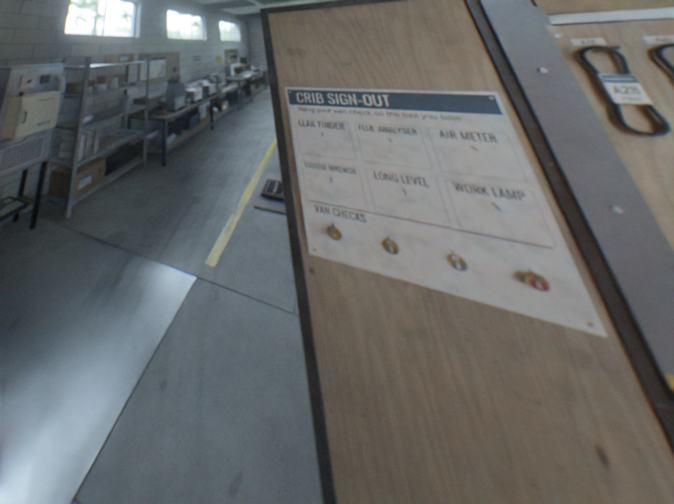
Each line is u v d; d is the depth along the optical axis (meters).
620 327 0.497
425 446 0.551
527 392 0.521
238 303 1.287
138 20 3.922
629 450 0.460
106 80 2.894
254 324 1.186
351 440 0.596
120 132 2.996
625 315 0.499
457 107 0.694
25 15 2.414
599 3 0.711
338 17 0.909
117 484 0.762
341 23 0.899
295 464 0.785
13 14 2.322
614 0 0.702
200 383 0.985
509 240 0.585
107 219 1.983
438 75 0.741
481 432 0.528
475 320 0.576
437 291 0.613
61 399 0.955
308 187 0.778
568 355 0.515
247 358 1.058
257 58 8.899
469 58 0.725
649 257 0.502
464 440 0.534
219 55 6.480
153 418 0.896
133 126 3.362
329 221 0.731
